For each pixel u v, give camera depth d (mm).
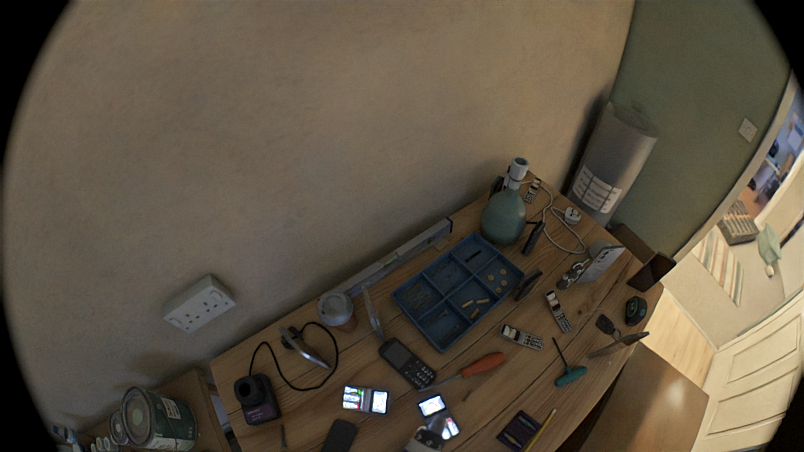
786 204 893
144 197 269
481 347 567
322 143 428
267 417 447
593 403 448
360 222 622
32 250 114
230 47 236
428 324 600
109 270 266
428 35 392
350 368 551
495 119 666
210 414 452
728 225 1412
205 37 205
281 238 504
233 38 231
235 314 546
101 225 227
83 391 261
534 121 792
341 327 545
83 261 216
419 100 487
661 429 529
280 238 503
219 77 254
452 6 368
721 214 758
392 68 405
